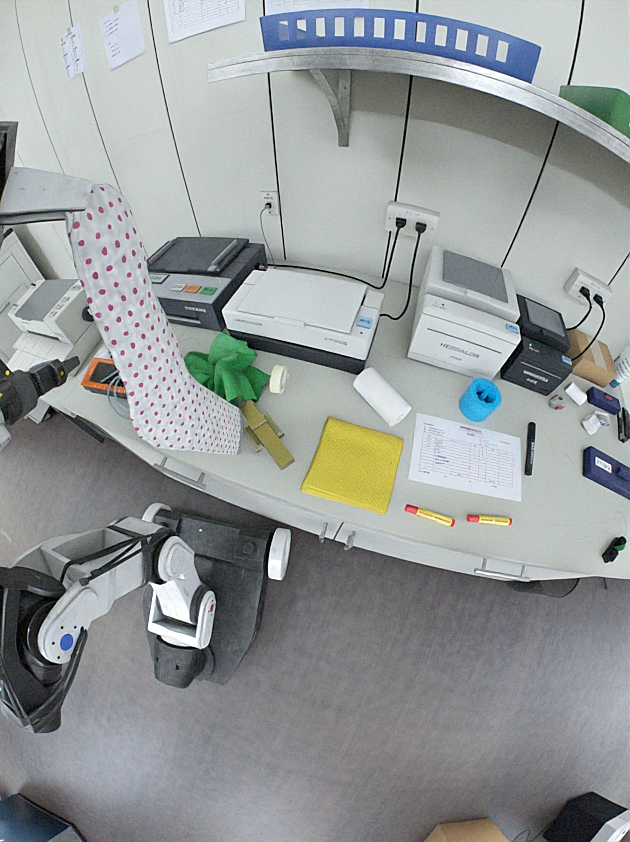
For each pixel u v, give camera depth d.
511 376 0.584
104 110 0.383
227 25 0.205
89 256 0.142
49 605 0.256
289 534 1.081
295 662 0.933
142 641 0.935
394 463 0.522
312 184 0.588
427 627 0.984
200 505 1.236
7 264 0.814
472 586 1.050
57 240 0.918
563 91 0.156
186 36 0.217
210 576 0.948
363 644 0.966
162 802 0.461
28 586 0.243
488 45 0.099
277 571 0.957
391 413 0.521
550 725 0.627
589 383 0.613
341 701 0.846
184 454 0.538
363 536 0.754
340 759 0.697
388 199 0.571
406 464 0.526
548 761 0.492
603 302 0.479
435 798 0.517
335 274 0.779
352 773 0.652
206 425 0.371
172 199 0.696
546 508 0.472
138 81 0.319
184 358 0.596
